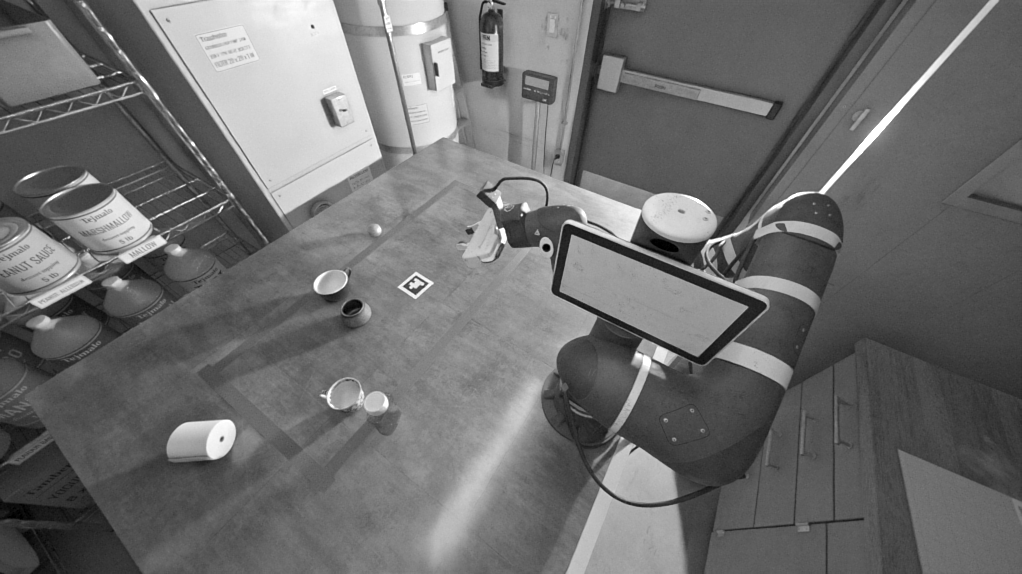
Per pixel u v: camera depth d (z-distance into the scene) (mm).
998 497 747
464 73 2463
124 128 1278
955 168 767
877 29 1329
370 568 634
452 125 1982
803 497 976
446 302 1033
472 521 684
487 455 762
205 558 638
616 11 1827
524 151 2639
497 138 2696
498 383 871
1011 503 740
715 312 406
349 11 1422
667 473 1561
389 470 739
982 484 766
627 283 452
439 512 692
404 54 1551
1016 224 774
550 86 2066
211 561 636
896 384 915
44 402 816
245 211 1291
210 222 1648
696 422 452
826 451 976
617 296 480
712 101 1838
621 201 2591
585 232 431
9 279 896
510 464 752
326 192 1457
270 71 1098
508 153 2737
